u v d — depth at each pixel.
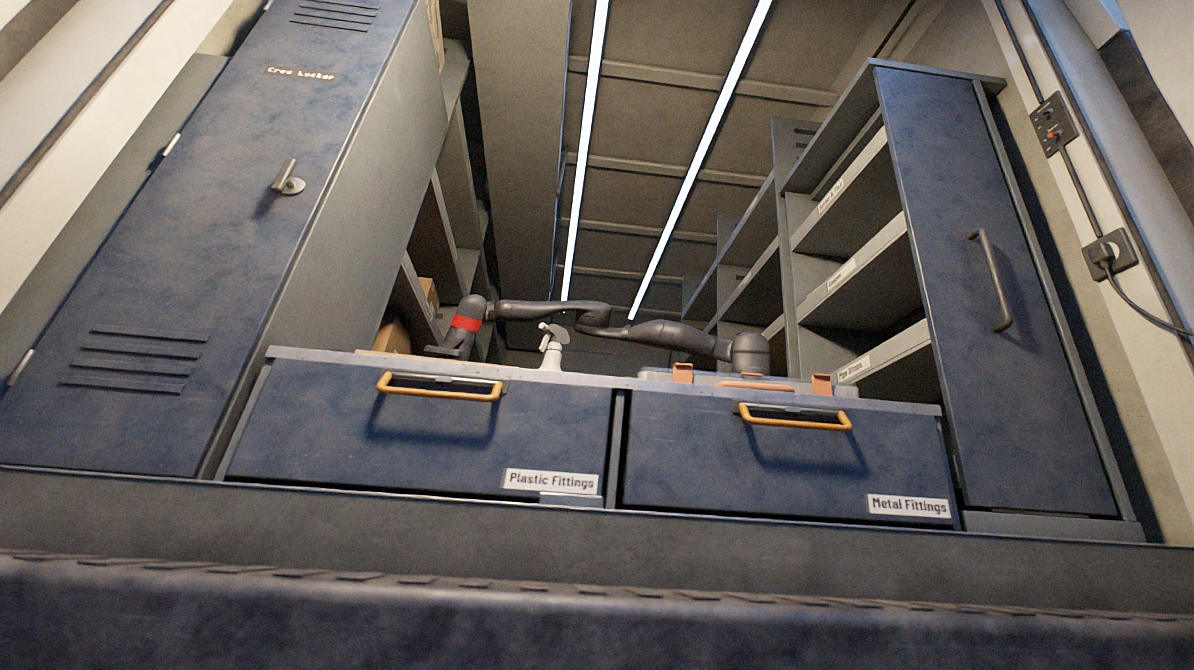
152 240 0.891
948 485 0.884
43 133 0.795
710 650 0.486
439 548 0.611
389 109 1.224
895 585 0.654
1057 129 1.167
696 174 2.734
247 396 0.835
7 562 0.456
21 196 0.748
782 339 1.829
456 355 1.377
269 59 1.120
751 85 2.218
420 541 0.612
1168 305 0.910
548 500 0.651
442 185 2.188
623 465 0.944
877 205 1.522
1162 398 0.891
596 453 0.818
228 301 0.858
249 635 0.449
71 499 0.587
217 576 0.473
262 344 0.855
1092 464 0.931
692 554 0.642
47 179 0.781
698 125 2.471
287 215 0.947
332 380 0.819
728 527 0.662
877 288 1.407
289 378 0.812
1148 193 1.051
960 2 1.648
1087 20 1.304
